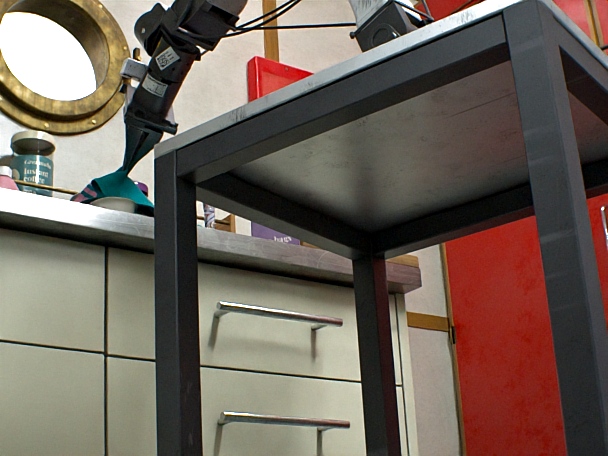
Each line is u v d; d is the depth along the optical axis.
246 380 1.335
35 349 1.172
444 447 2.273
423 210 1.219
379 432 1.196
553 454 2.051
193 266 0.996
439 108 0.969
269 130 0.944
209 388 1.297
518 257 2.232
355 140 1.026
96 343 1.223
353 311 1.485
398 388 1.488
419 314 2.356
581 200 0.744
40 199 1.195
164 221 1.003
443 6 2.587
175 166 1.015
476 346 2.294
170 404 0.935
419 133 1.019
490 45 0.809
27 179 1.767
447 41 0.837
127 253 1.290
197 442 0.934
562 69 0.792
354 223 1.247
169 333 0.959
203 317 1.327
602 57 0.899
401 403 1.482
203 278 1.347
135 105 1.426
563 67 0.841
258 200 1.113
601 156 1.094
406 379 1.503
